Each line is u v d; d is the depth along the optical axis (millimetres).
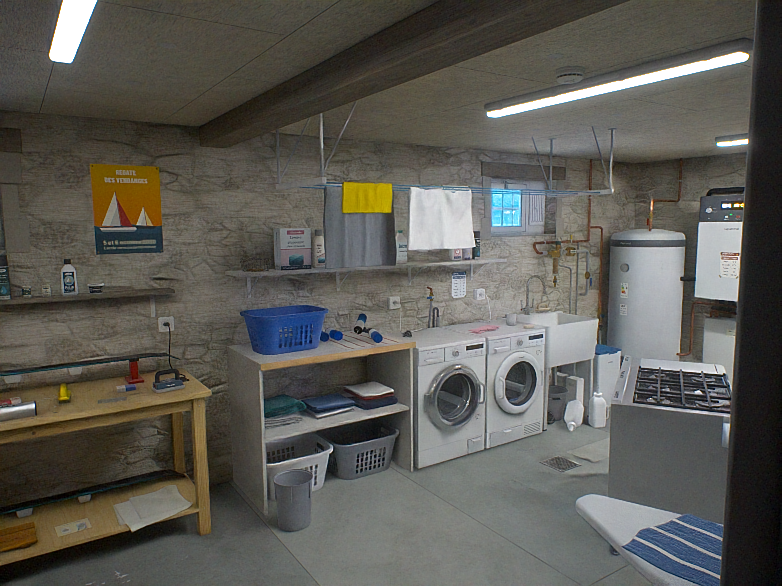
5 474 3113
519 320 4999
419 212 3248
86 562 2898
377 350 3635
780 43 173
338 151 4024
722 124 3595
